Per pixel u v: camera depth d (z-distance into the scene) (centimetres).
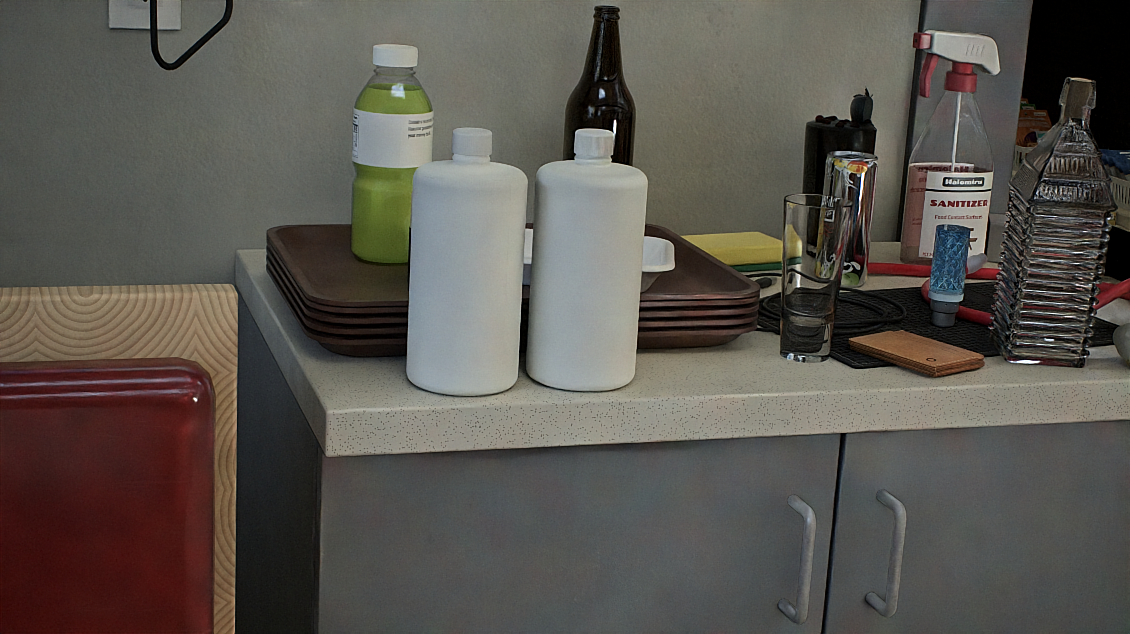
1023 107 469.4
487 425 140.0
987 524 159.9
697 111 199.3
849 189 181.6
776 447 151.6
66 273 183.6
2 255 181.3
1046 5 497.5
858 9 201.8
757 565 154.0
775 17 199.1
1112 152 420.7
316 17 184.3
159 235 185.4
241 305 182.7
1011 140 210.7
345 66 186.5
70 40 177.8
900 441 155.0
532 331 145.0
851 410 149.3
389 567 144.0
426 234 138.5
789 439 151.7
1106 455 161.8
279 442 159.6
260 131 185.6
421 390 142.2
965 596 161.2
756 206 204.4
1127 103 462.9
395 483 142.3
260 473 172.0
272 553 165.5
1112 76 468.8
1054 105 494.9
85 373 122.5
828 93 203.3
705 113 199.6
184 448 124.6
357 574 143.3
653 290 163.9
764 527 153.2
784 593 155.5
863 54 203.4
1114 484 162.9
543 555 147.7
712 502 151.1
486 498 144.9
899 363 156.0
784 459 152.1
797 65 201.3
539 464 145.5
